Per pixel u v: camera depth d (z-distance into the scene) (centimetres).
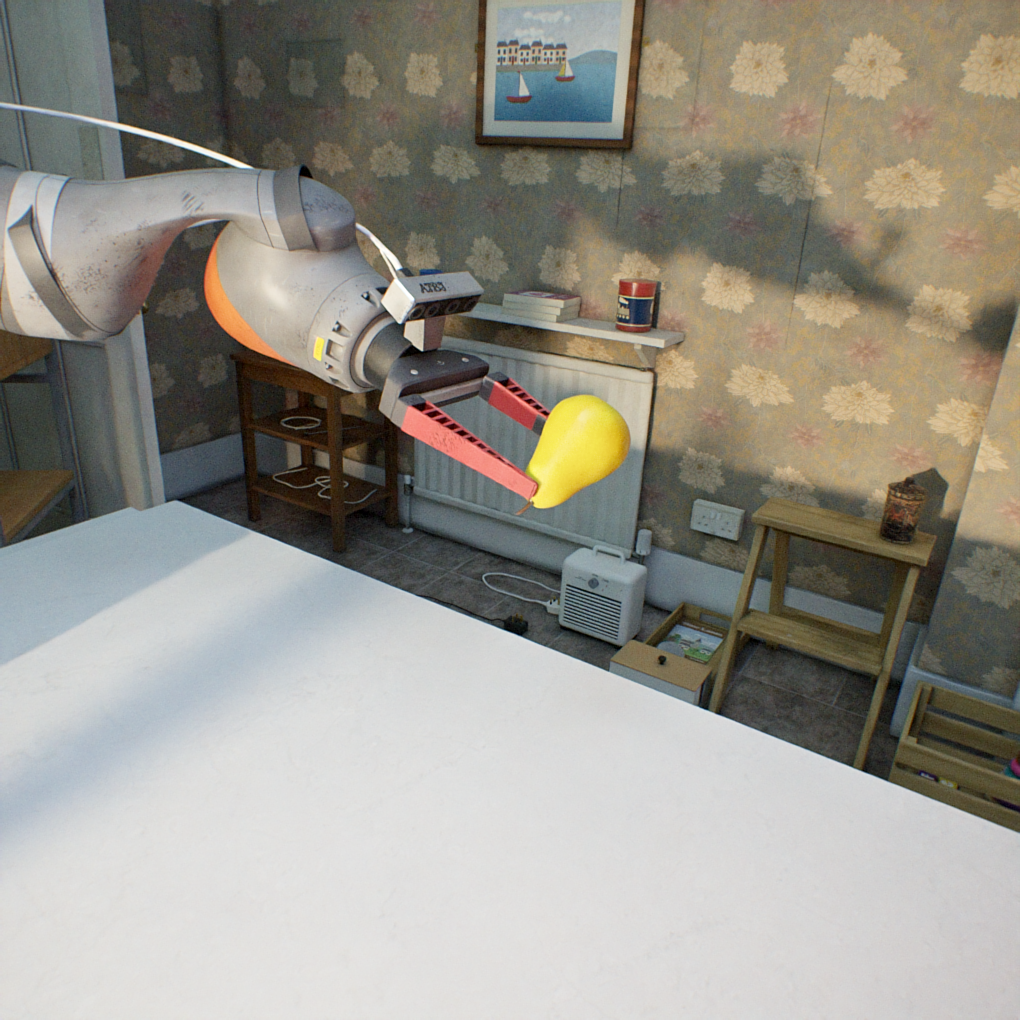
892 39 183.0
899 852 59.9
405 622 86.9
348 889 54.5
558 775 65.9
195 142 293.8
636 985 49.0
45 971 47.9
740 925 53.3
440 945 50.9
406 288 60.8
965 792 185.2
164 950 49.6
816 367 214.0
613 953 51.0
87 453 237.1
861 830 61.8
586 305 244.7
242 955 49.6
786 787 65.8
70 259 63.5
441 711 73.0
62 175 68.8
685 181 217.7
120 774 63.5
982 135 179.4
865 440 212.8
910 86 183.9
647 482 251.8
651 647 219.0
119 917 51.6
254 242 66.3
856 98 190.3
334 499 278.7
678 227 222.5
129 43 264.9
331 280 66.8
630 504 249.8
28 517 191.7
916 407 203.7
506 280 257.1
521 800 63.1
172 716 70.4
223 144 303.6
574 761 67.6
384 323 67.0
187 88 285.9
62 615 84.8
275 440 338.3
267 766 65.2
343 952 50.1
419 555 288.1
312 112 278.5
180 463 320.5
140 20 266.0
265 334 69.8
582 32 219.3
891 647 186.9
